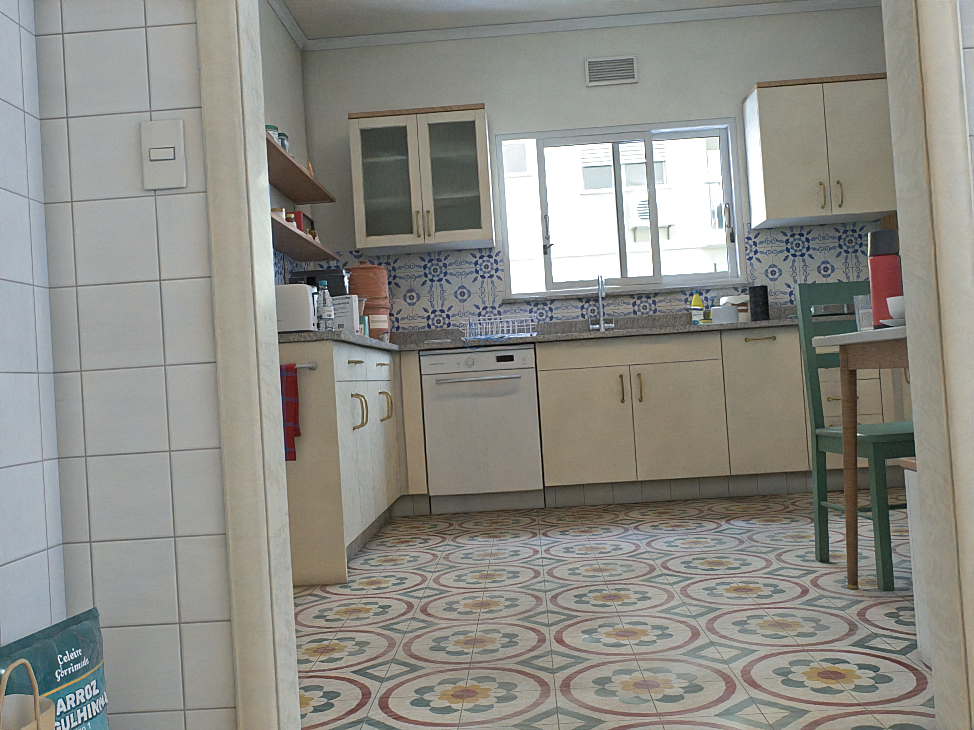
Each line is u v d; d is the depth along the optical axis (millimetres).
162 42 1618
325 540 3265
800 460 4683
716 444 4702
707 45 5325
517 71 5365
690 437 4708
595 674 2096
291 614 1690
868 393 4677
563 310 5326
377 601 2949
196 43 1615
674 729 1747
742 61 5315
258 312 1605
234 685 1589
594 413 4729
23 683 1319
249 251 1595
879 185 4943
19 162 1548
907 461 2054
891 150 4945
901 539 3395
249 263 1594
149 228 1612
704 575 3017
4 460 1446
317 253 4730
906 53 1600
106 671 1598
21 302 1525
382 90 5394
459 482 4748
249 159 1611
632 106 5335
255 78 1684
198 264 1607
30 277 1559
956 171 1545
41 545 1538
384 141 5066
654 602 2710
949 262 1542
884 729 1684
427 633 2532
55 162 1621
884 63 5283
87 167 1618
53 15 1626
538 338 4709
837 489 4742
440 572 3338
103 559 1603
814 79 4961
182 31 1617
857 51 5290
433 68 5385
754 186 5153
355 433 3608
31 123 1595
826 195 4953
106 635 1600
